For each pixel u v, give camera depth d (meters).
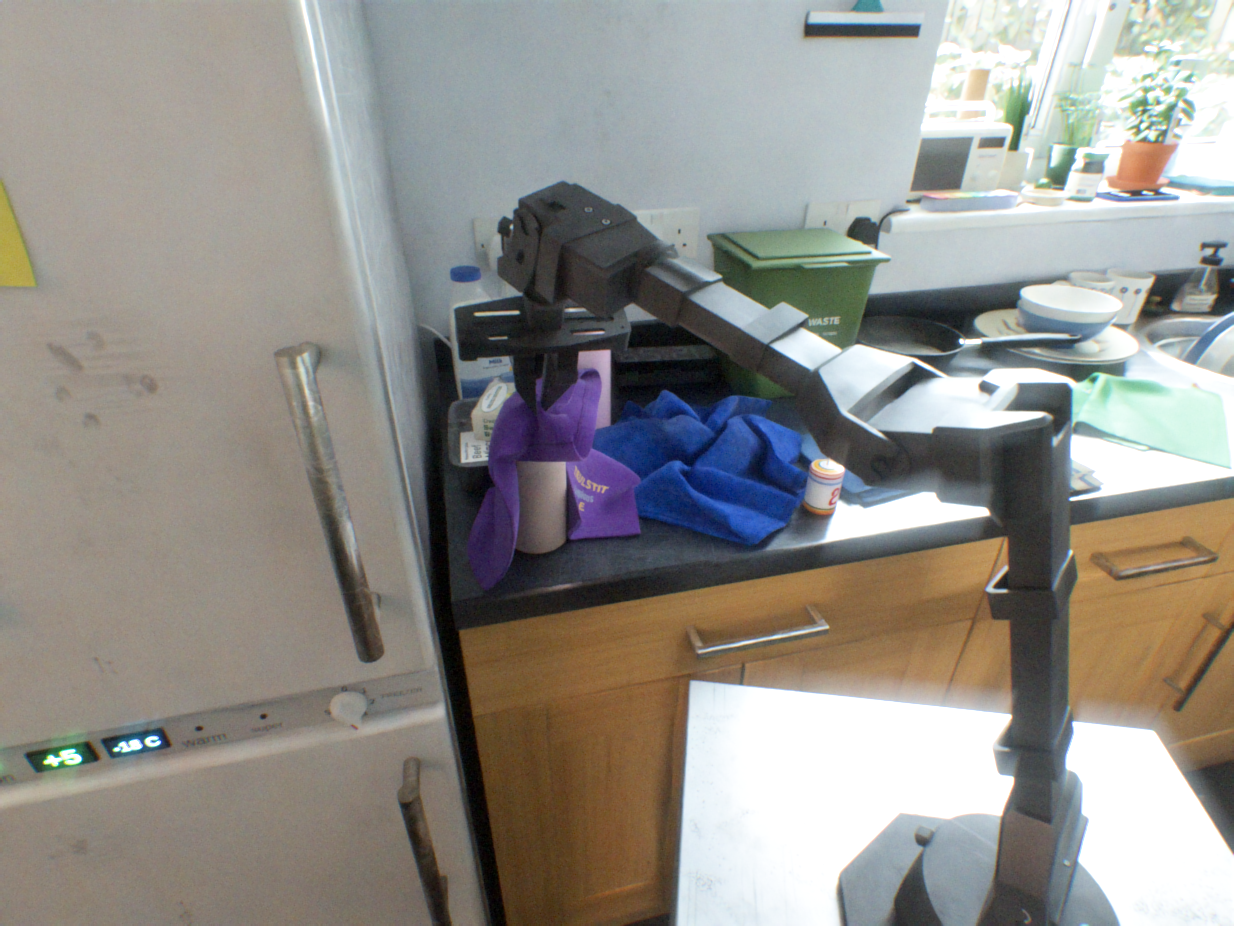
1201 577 1.048
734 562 0.753
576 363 0.608
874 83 1.132
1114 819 0.601
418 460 0.792
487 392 0.900
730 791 0.621
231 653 0.613
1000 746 0.410
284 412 0.513
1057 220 1.314
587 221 0.463
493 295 1.156
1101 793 0.622
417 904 0.887
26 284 0.427
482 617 0.704
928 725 0.683
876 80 1.130
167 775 0.669
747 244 1.032
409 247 1.084
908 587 0.881
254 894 0.795
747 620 0.837
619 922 1.251
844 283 1.004
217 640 0.603
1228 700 1.295
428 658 0.677
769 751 0.657
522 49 0.985
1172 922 0.530
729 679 0.888
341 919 0.862
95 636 0.571
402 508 0.585
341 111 0.498
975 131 1.301
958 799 0.616
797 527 0.799
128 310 0.452
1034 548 0.345
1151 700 1.209
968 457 0.320
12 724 0.595
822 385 0.372
